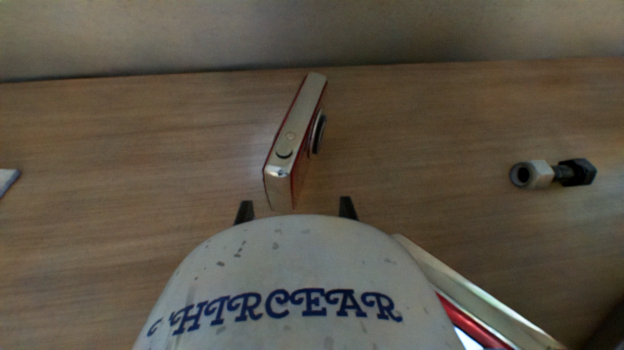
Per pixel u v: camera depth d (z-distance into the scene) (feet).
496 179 0.630
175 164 0.611
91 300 0.434
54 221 0.513
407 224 0.547
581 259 0.518
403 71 0.894
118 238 0.499
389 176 0.620
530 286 0.482
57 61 0.793
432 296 0.166
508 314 0.282
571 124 0.769
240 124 0.701
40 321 0.412
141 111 0.714
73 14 0.691
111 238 0.499
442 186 0.610
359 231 0.191
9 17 0.673
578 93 0.869
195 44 0.815
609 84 0.914
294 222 0.190
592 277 0.497
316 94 0.500
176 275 0.178
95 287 0.446
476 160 0.664
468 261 0.505
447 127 0.734
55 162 0.599
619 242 0.544
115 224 0.516
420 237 0.531
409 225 0.546
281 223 0.189
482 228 0.549
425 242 0.525
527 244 0.532
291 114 0.459
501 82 0.884
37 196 0.544
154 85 0.785
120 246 0.490
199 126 0.690
